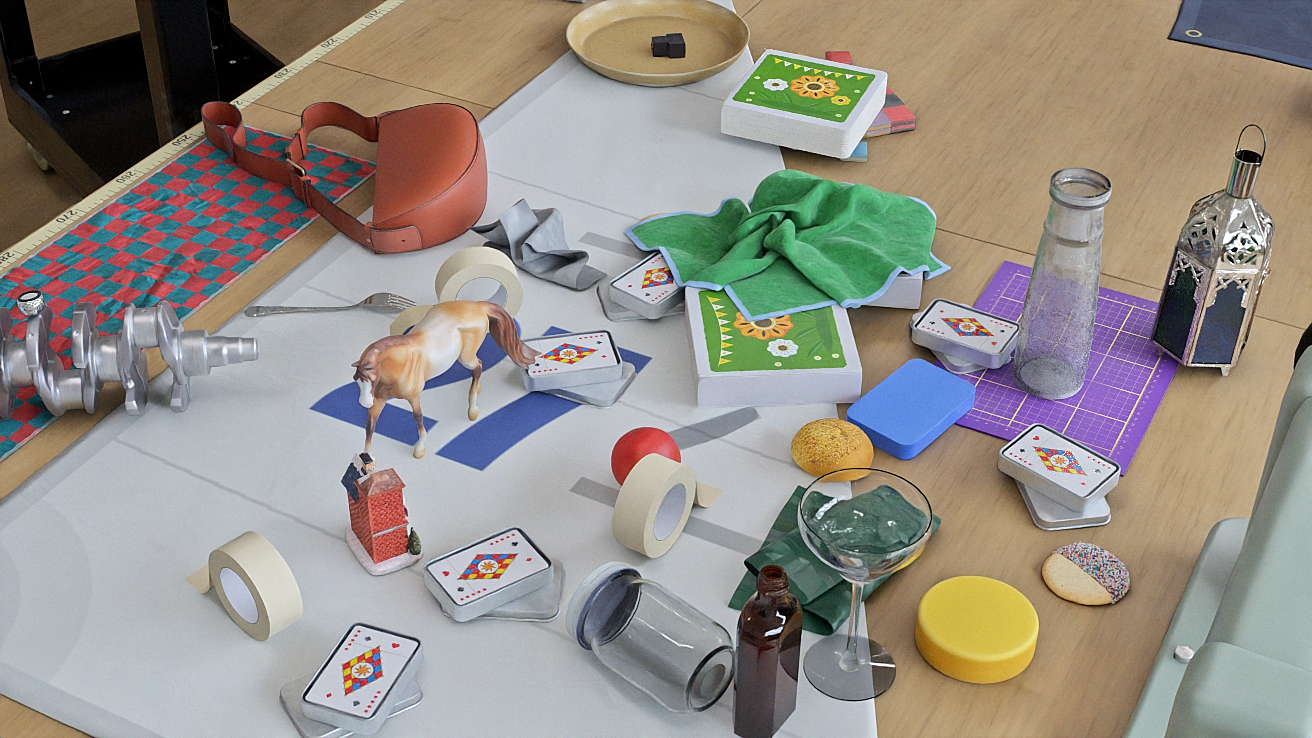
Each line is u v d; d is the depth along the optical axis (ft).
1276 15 8.162
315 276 6.352
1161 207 6.798
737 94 7.083
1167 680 4.624
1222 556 5.007
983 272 6.423
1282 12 8.189
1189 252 5.734
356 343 6.030
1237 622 3.713
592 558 5.191
